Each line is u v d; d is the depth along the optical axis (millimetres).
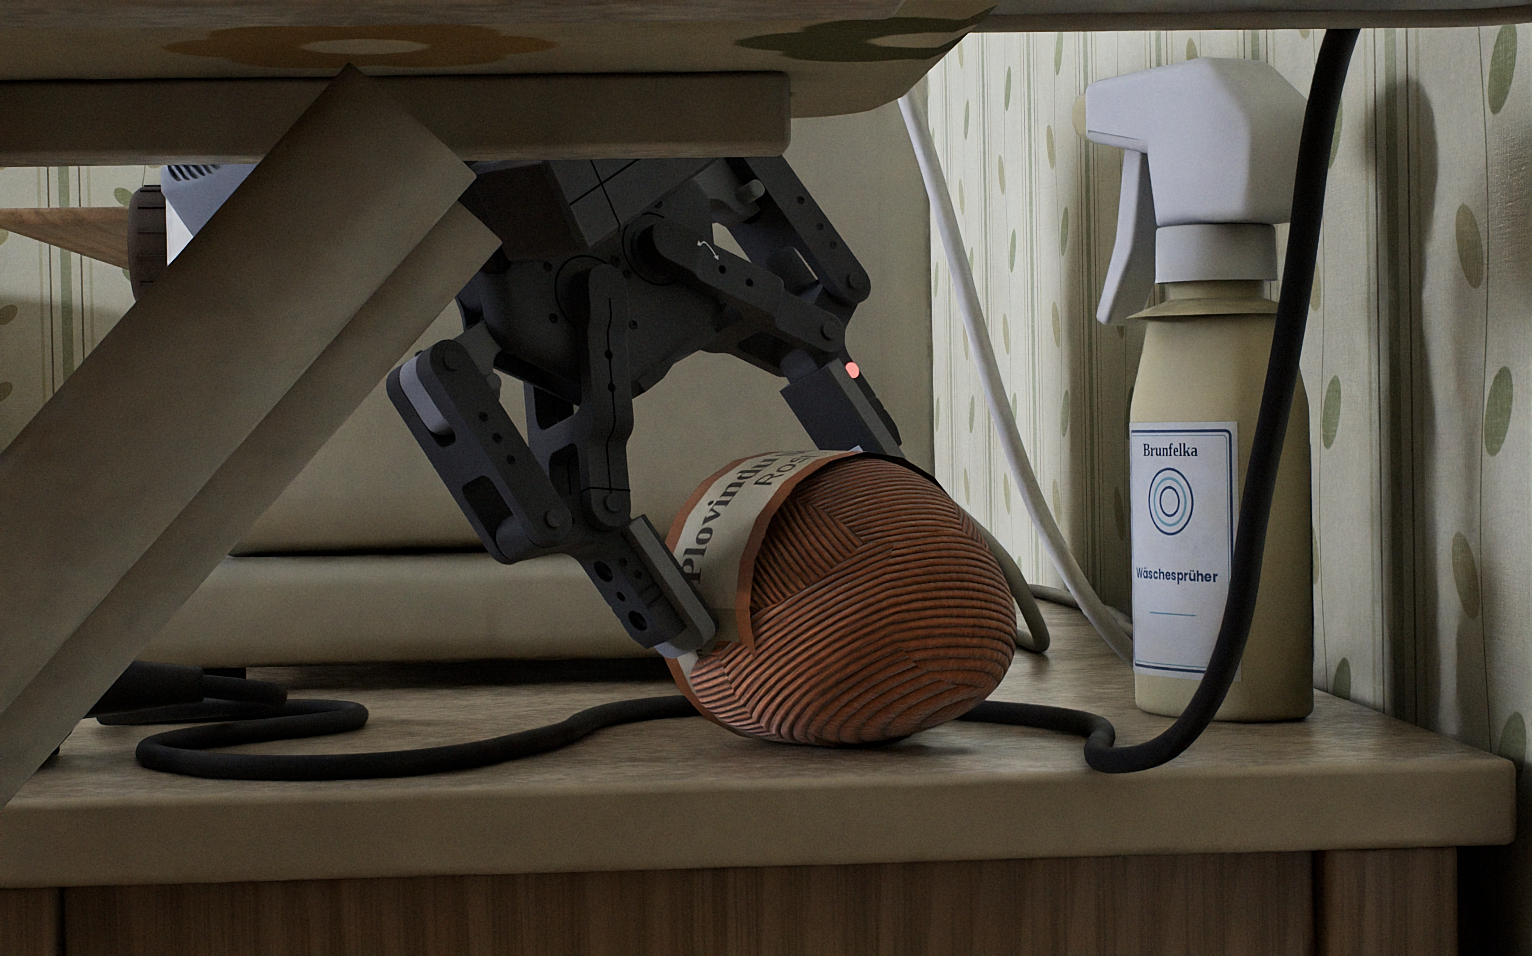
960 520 811
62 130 550
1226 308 873
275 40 500
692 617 805
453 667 1124
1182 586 884
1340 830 772
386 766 781
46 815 751
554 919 785
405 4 357
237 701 862
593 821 760
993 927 792
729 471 840
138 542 385
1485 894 820
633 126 557
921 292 1051
